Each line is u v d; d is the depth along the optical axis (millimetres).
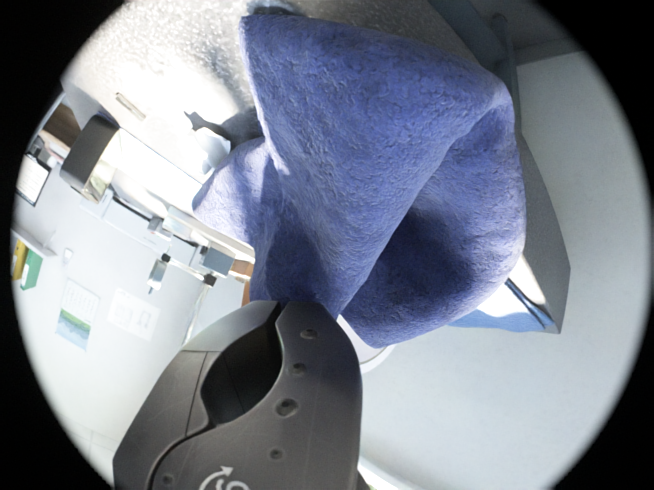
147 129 199
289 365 84
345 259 126
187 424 60
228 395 92
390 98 72
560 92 453
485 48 444
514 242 113
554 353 316
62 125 1281
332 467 52
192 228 523
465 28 421
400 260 147
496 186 102
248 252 562
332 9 79
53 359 1357
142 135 215
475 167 101
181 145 162
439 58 67
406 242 150
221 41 92
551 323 250
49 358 1330
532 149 490
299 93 84
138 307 1898
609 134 325
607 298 273
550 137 456
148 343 1931
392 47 66
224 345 94
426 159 87
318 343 97
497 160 96
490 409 355
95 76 129
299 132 97
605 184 324
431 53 67
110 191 1376
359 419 66
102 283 1721
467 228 124
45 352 1311
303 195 126
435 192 125
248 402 107
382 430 485
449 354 468
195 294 2186
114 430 1616
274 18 71
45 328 1344
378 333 152
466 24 410
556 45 475
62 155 995
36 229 1321
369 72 69
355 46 67
